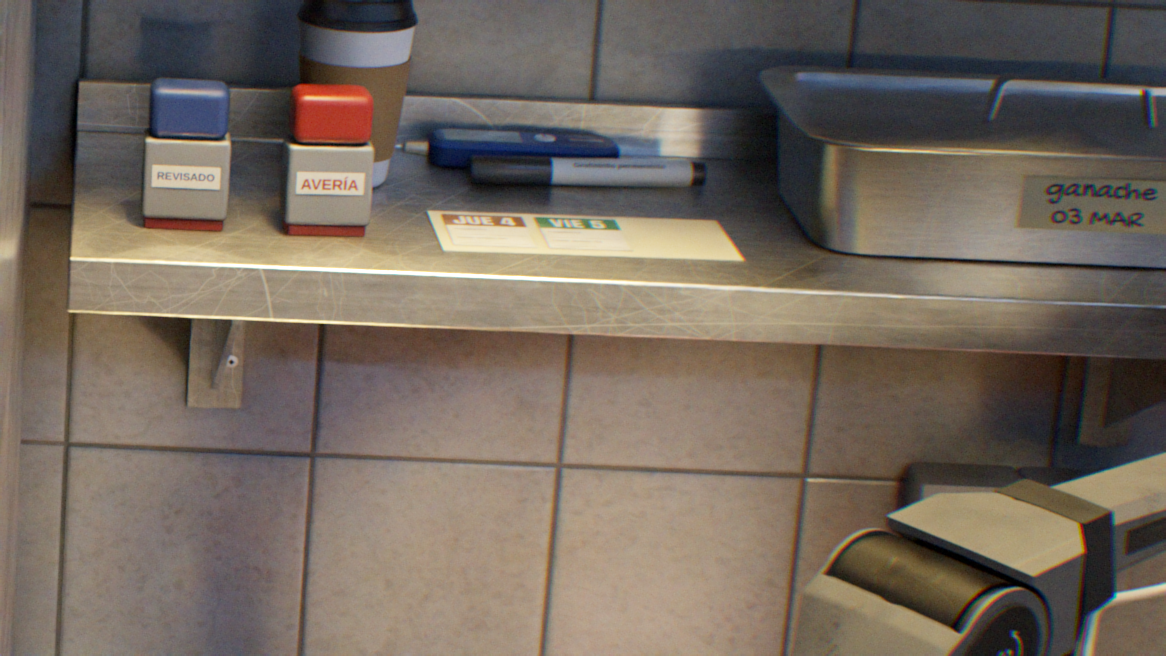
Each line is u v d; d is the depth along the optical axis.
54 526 2.099
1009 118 1.867
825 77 1.936
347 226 1.817
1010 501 1.468
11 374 1.684
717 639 2.110
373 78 1.878
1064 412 2.060
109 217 1.837
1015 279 1.791
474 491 2.085
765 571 2.096
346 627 2.114
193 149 1.802
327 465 2.082
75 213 1.841
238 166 1.947
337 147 1.802
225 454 2.081
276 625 2.115
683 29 1.994
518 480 2.082
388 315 1.768
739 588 2.100
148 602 2.112
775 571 2.096
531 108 1.997
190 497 2.090
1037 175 1.797
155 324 2.057
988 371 2.053
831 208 1.816
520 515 2.088
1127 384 2.009
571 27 1.995
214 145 1.802
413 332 2.054
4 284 1.454
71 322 2.059
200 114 1.795
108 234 1.806
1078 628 2.041
